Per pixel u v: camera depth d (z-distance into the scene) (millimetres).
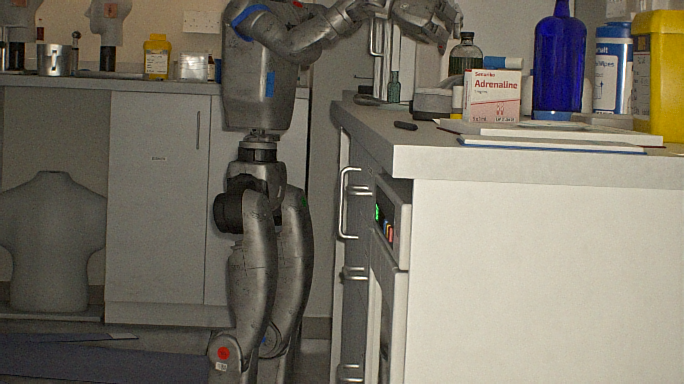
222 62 3630
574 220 1936
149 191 5957
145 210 5962
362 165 3048
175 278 5986
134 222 5965
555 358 1948
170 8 6478
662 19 2325
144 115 5935
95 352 5478
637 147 1964
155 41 6352
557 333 1946
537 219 1934
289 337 3825
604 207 1936
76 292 6208
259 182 3653
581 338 1947
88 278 6551
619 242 1940
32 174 6511
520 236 1935
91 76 5928
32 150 6503
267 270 3566
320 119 5923
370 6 3379
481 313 1941
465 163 1926
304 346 5808
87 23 6471
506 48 4145
